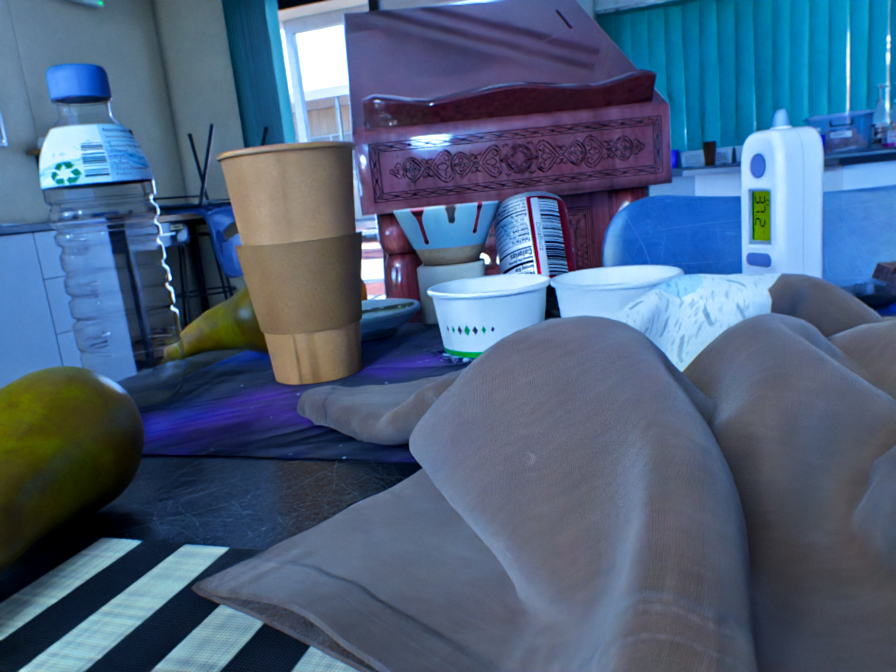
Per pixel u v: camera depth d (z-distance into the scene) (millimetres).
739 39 4835
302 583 198
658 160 997
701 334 251
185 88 4404
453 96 950
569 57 1121
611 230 733
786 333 205
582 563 157
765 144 409
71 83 405
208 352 606
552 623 165
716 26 4869
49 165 405
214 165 4469
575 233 1057
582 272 506
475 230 596
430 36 1216
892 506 164
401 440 307
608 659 116
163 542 253
